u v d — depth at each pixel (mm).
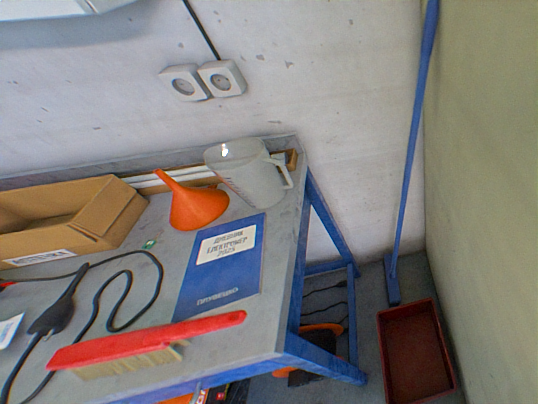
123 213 568
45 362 402
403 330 1207
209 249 527
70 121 590
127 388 375
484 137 370
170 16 498
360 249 1317
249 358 398
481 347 614
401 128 821
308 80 646
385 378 951
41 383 378
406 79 704
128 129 632
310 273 1252
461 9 366
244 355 401
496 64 298
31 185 641
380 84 697
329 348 987
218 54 557
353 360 977
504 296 407
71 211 602
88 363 352
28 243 475
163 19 499
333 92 683
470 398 902
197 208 568
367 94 710
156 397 469
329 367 660
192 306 447
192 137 684
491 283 457
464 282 663
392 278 1275
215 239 543
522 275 332
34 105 552
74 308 459
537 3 213
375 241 1294
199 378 445
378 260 1453
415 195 1094
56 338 425
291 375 940
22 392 376
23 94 533
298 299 612
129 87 568
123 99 582
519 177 294
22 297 476
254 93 639
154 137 660
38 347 417
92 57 516
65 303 444
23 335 430
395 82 703
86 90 554
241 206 618
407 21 601
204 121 660
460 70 414
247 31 544
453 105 482
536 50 225
